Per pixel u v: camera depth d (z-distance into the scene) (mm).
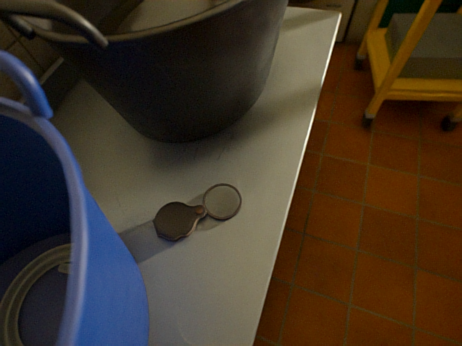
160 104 391
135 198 472
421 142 1186
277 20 403
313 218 1062
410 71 1053
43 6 230
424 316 869
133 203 467
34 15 239
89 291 177
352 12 1582
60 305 389
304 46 629
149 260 416
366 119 1203
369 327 868
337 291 927
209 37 309
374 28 1243
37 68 569
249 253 407
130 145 531
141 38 271
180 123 446
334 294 924
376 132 1234
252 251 408
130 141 536
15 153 298
